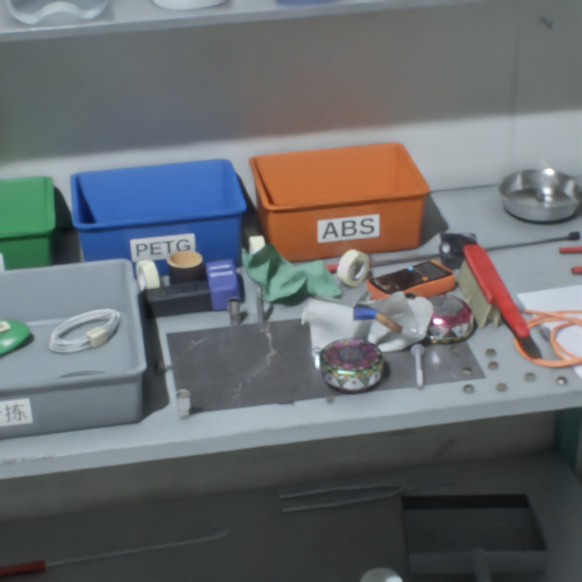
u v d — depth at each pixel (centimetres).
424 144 227.8
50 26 188.7
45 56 208.6
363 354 180.0
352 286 203.6
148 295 197.9
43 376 184.6
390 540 239.9
